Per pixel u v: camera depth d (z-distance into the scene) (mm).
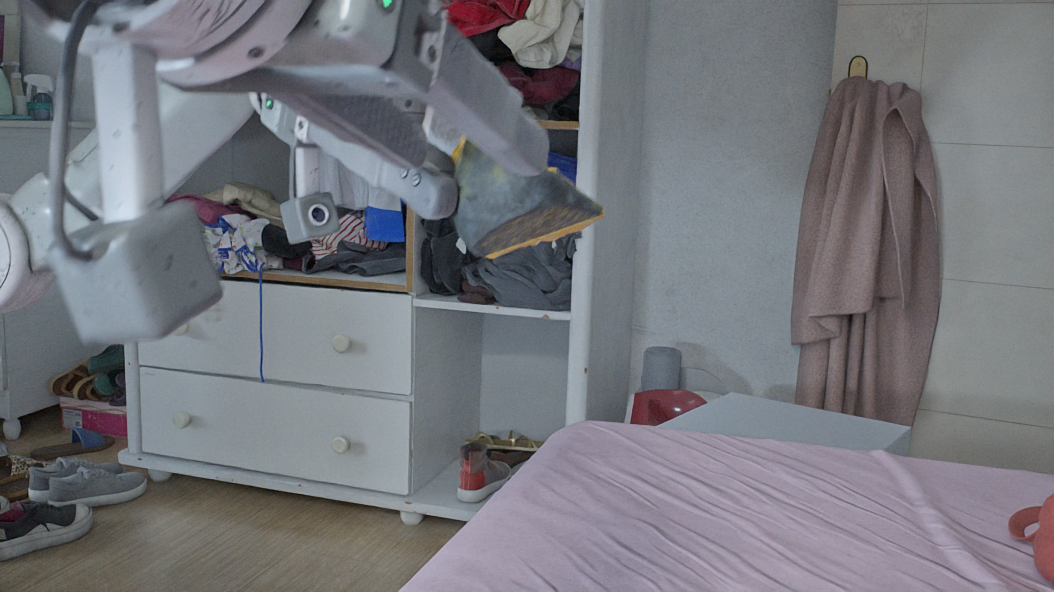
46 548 2092
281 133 473
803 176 2381
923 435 2214
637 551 861
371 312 2234
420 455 2319
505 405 2677
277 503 2404
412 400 2254
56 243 189
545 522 921
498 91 307
